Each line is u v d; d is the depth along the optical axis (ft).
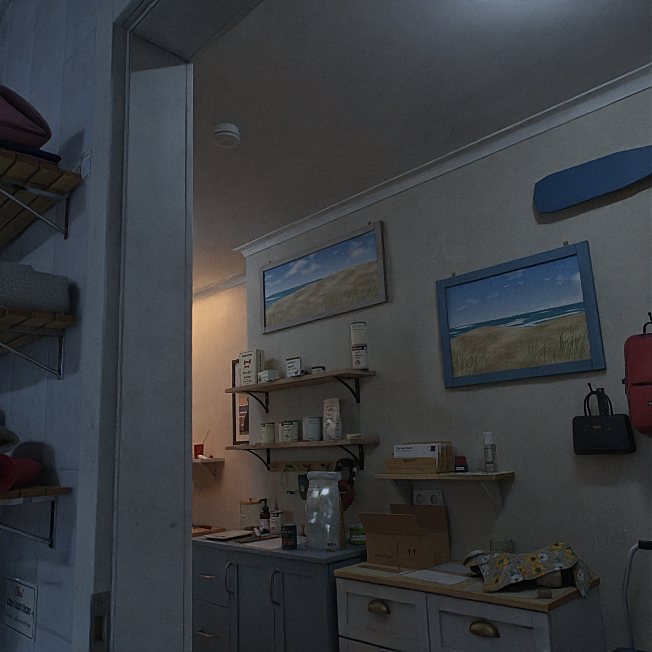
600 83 6.652
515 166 7.545
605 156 6.552
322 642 7.248
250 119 7.053
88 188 3.347
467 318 7.755
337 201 9.534
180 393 3.085
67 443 3.157
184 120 3.419
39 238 3.856
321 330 9.780
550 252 7.004
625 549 6.130
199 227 10.368
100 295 2.938
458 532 7.541
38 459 3.428
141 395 2.925
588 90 6.776
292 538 8.093
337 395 9.349
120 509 2.748
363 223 9.365
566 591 5.752
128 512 2.773
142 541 2.797
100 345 2.872
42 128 3.393
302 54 5.929
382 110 6.991
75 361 3.205
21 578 3.412
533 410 7.010
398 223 8.843
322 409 9.555
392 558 7.317
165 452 2.964
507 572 5.883
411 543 7.160
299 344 10.133
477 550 6.716
